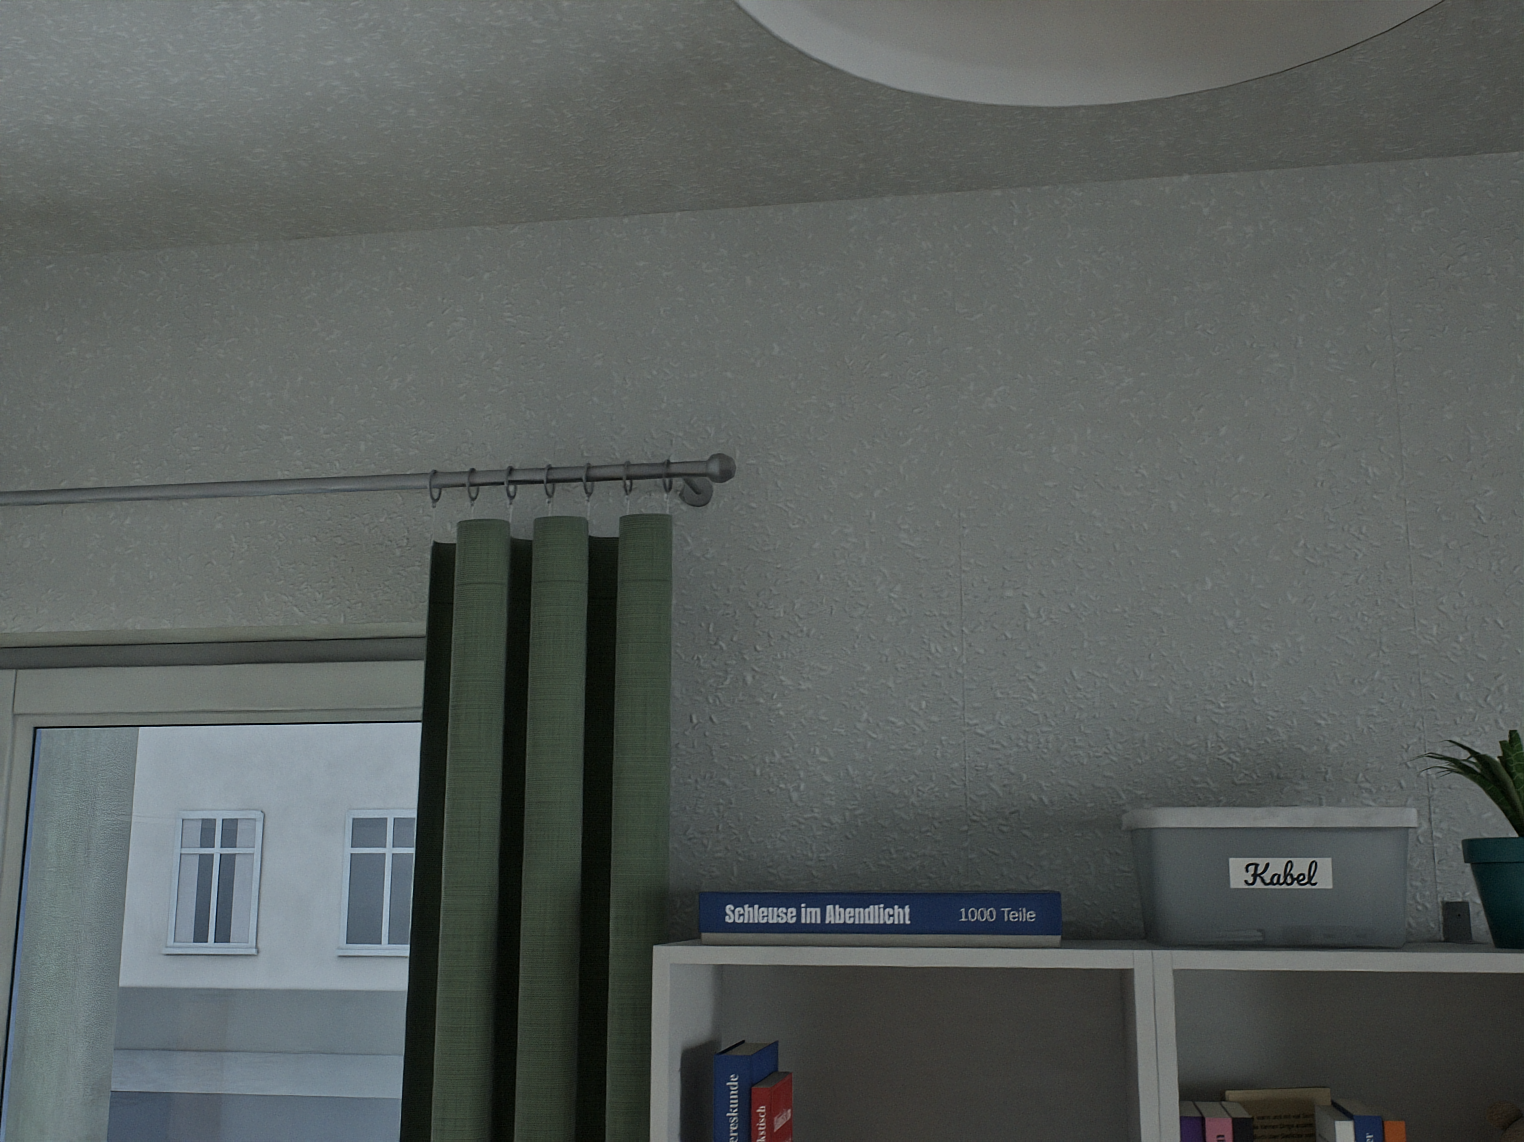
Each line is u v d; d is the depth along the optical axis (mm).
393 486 2021
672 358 2120
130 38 1722
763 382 2091
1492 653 1869
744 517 2059
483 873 1849
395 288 2211
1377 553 1914
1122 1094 1807
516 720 1998
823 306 2097
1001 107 1869
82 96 1848
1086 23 908
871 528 2028
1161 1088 1539
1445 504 1911
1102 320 2029
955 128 1921
